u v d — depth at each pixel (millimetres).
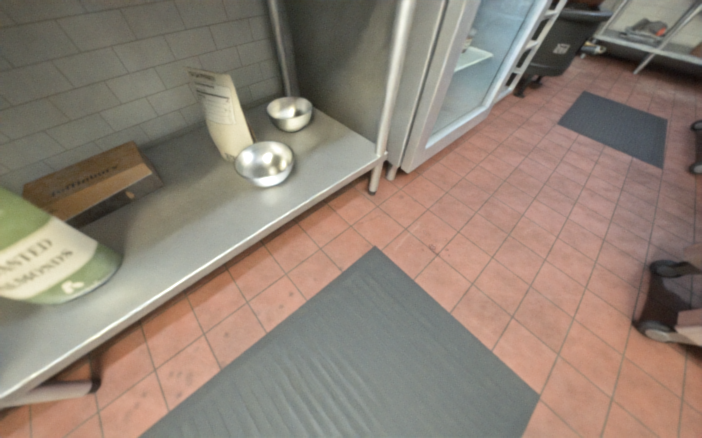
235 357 582
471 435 484
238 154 638
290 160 674
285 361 575
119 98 656
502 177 1022
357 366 572
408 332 623
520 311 659
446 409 514
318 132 834
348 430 491
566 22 1181
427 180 998
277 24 767
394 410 515
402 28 451
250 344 603
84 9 503
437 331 624
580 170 1069
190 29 666
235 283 707
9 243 334
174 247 538
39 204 491
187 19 645
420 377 556
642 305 665
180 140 809
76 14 499
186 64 718
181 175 693
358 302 673
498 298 684
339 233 826
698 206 934
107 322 429
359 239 812
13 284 356
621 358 577
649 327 584
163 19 610
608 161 1121
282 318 647
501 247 795
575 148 1184
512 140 1210
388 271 734
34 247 358
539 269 743
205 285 700
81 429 477
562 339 609
